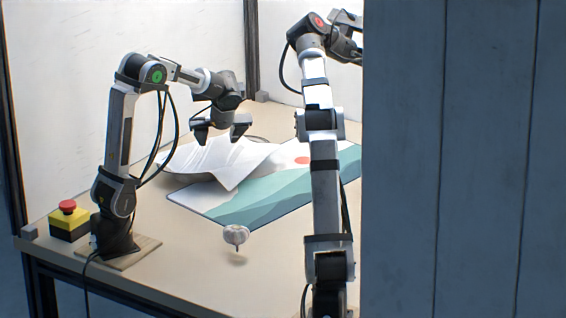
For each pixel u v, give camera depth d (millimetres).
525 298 1536
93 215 2610
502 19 1407
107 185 2590
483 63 1444
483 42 1433
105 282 2599
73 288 3973
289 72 3334
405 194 1588
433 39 1473
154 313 2561
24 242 2711
